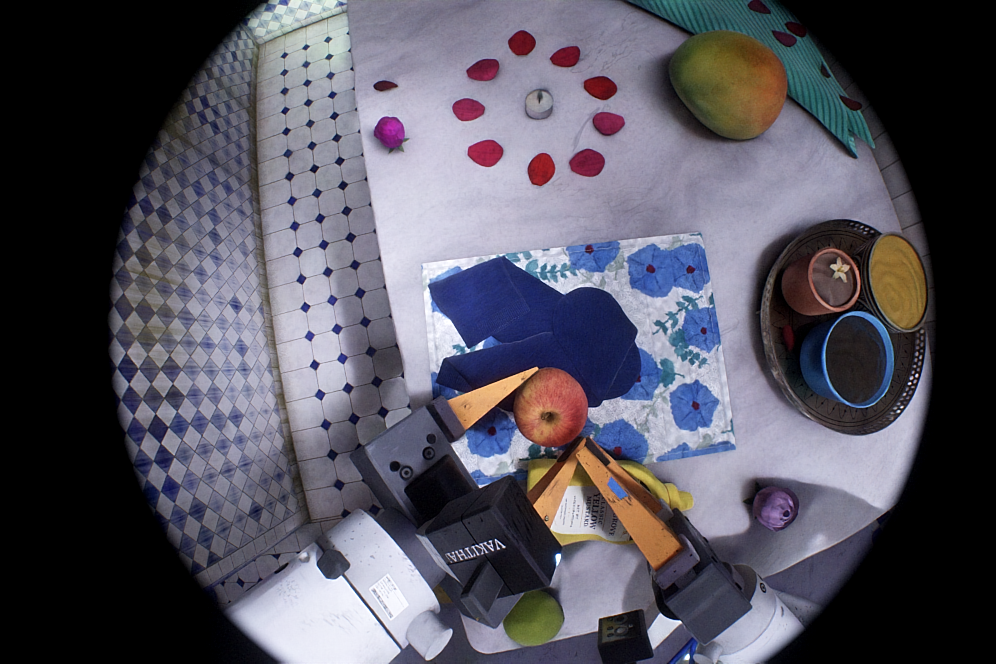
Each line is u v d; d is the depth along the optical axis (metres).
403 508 0.193
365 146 0.479
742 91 0.380
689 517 0.424
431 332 0.447
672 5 0.465
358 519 0.182
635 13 0.500
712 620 0.210
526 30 0.497
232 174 1.160
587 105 0.482
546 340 0.437
